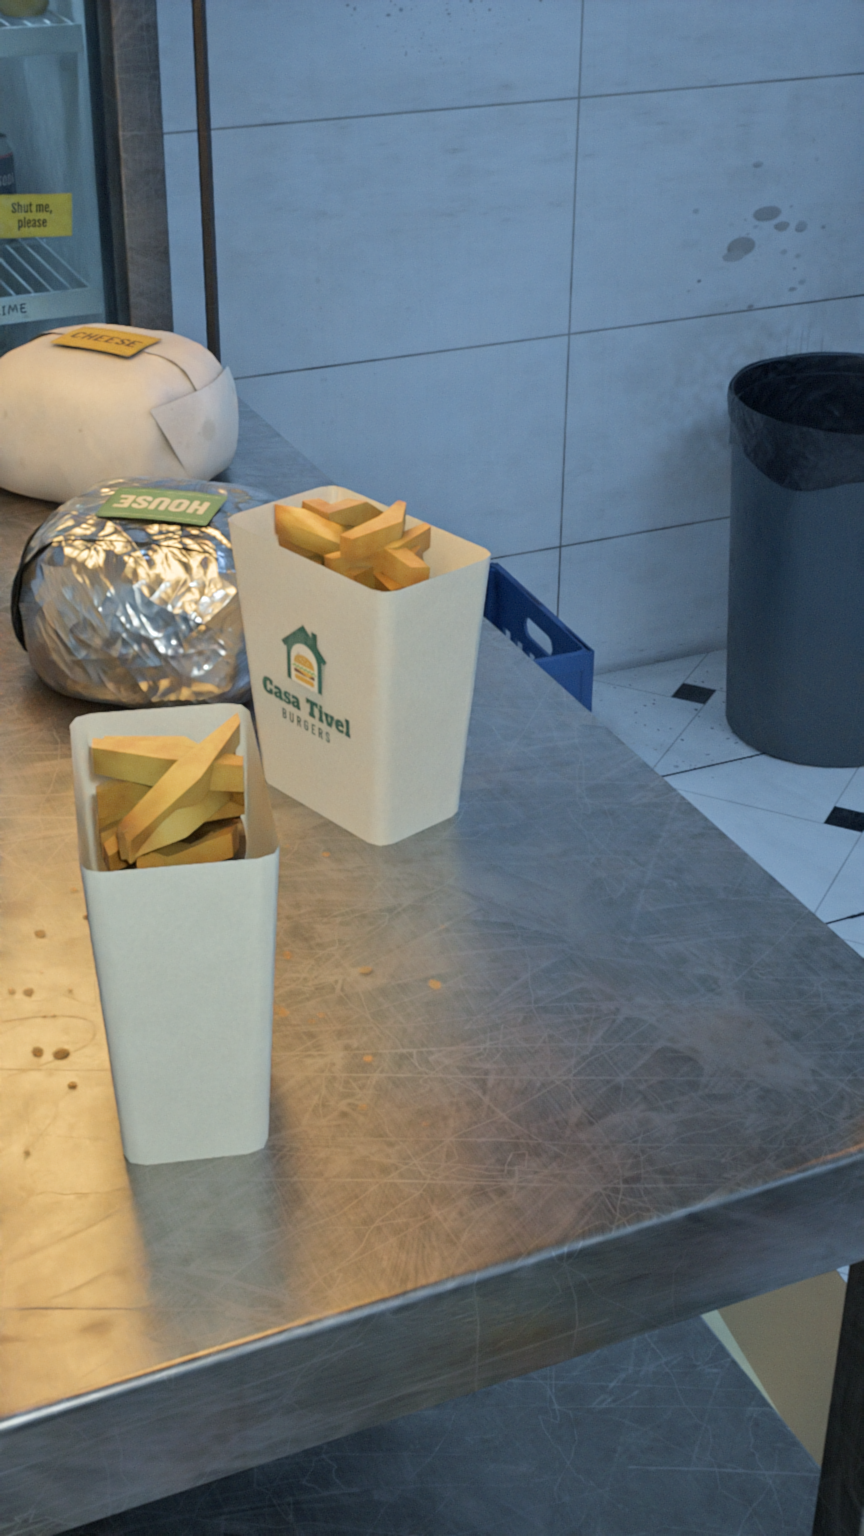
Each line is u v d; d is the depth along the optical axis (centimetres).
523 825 72.4
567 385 322.7
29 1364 49.9
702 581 351.3
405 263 301.9
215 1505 83.6
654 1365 90.5
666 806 73.7
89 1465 50.0
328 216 293.6
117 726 58.4
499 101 296.7
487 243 306.0
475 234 304.5
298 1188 55.6
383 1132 57.7
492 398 318.1
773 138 318.4
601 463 331.9
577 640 300.3
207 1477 51.9
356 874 69.5
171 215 283.9
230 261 290.5
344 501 68.8
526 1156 56.8
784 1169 56.5
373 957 65.2
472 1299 53.1
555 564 337.0
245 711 58.5
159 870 51.0
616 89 303.6
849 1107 58.8
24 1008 62.7
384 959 65.1
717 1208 55.6
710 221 320.3
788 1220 57.0
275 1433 52.2
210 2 273.2
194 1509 83.4
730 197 319.9
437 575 70.9
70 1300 51.8
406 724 68.9
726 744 329.5
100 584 77.2
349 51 284.1
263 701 73.1
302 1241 53.8
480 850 70.9
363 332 304.0
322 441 309.2
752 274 327.9
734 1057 60.8
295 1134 57.6
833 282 335.1
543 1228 54.3
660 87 306.4
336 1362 52.0
